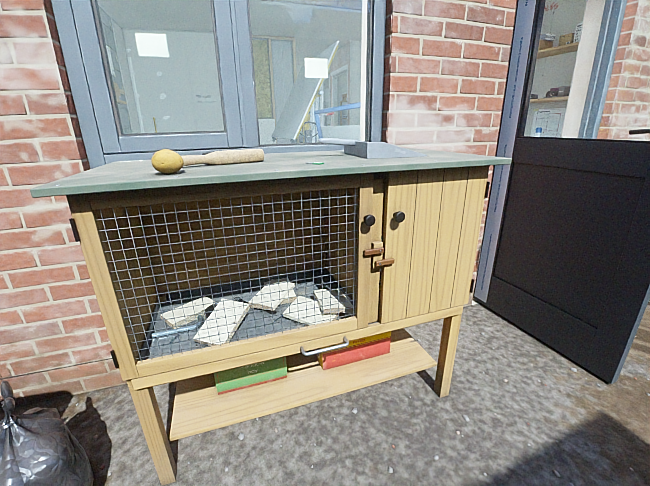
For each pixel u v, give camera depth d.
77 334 1.234
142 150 1.147
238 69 1.163
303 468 1.014
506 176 1.641
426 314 1.063
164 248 1.180
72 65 1.006
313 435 1.127
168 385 1.360
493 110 1.533
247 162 0.892
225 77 1.158
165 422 1.182
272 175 0.705
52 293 1.160
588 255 1.323
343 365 1.250
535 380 1.342
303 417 1.200
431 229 0.951
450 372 1.239
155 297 1.182
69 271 1.157
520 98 1.504
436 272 1.014
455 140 1.519
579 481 0.941
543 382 1.329
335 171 0.750
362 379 1.178
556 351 1.511
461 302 1.098
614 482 0.931
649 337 1.581
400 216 0.864
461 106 1.469
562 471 0.973
